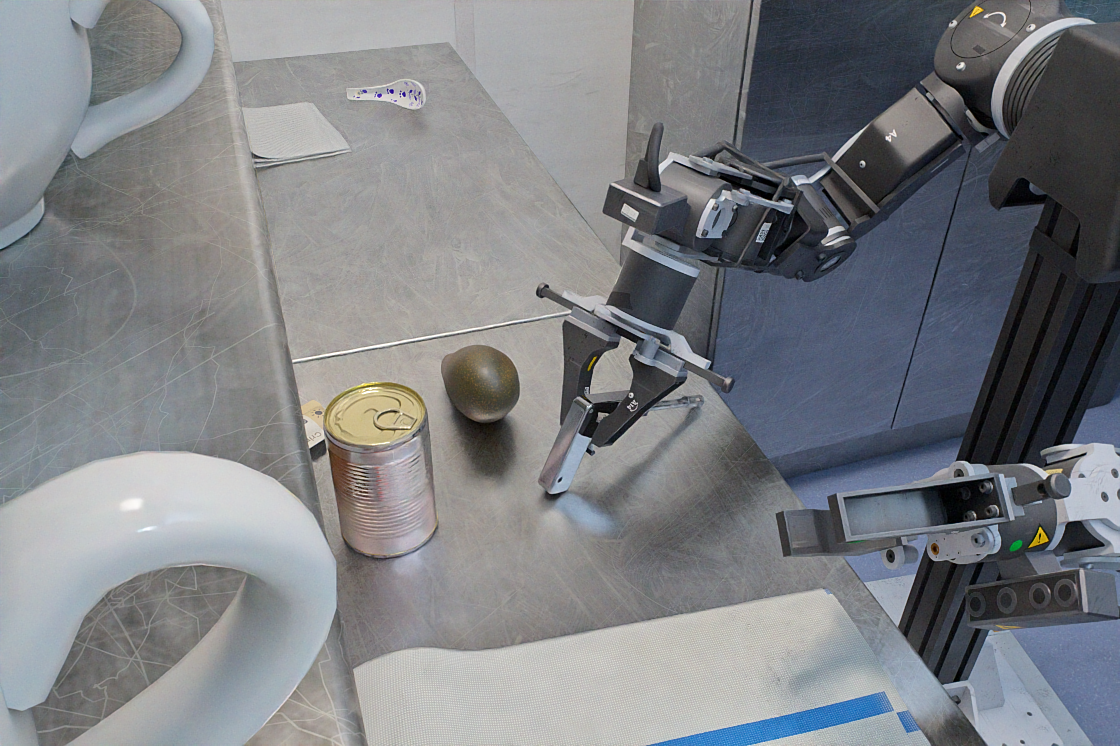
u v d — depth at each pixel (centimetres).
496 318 97.7
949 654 100.7
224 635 9.2
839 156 87.7
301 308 98.8
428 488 70.7
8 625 6.8
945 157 82.6
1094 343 77.2
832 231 86.7
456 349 93.2
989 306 188.4
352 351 93.0
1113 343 77.7
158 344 18.8
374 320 97.1
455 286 102.6
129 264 21.3
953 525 49.2
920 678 63.5
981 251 178.7
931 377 195.2
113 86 30.0
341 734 12.1
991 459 86.2
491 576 70.2
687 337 180.8
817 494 207.0
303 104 142.9
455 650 63.5
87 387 17.7
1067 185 69.1
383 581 69.7
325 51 163.1
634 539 73.3
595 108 185.8
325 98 146.0
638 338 74.3
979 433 88.5
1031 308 78.3
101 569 7.1
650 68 174.1
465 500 76.5
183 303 20.0
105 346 18.7
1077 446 59.0
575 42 176.7
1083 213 67.9
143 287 20.5
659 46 168.7
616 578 70.1
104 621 13.4
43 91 19.5
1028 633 177.9
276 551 8.0
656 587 69.5
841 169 88.0
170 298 20.1
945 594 97.5
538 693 61.6
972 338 192.3
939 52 82.2
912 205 166.4
